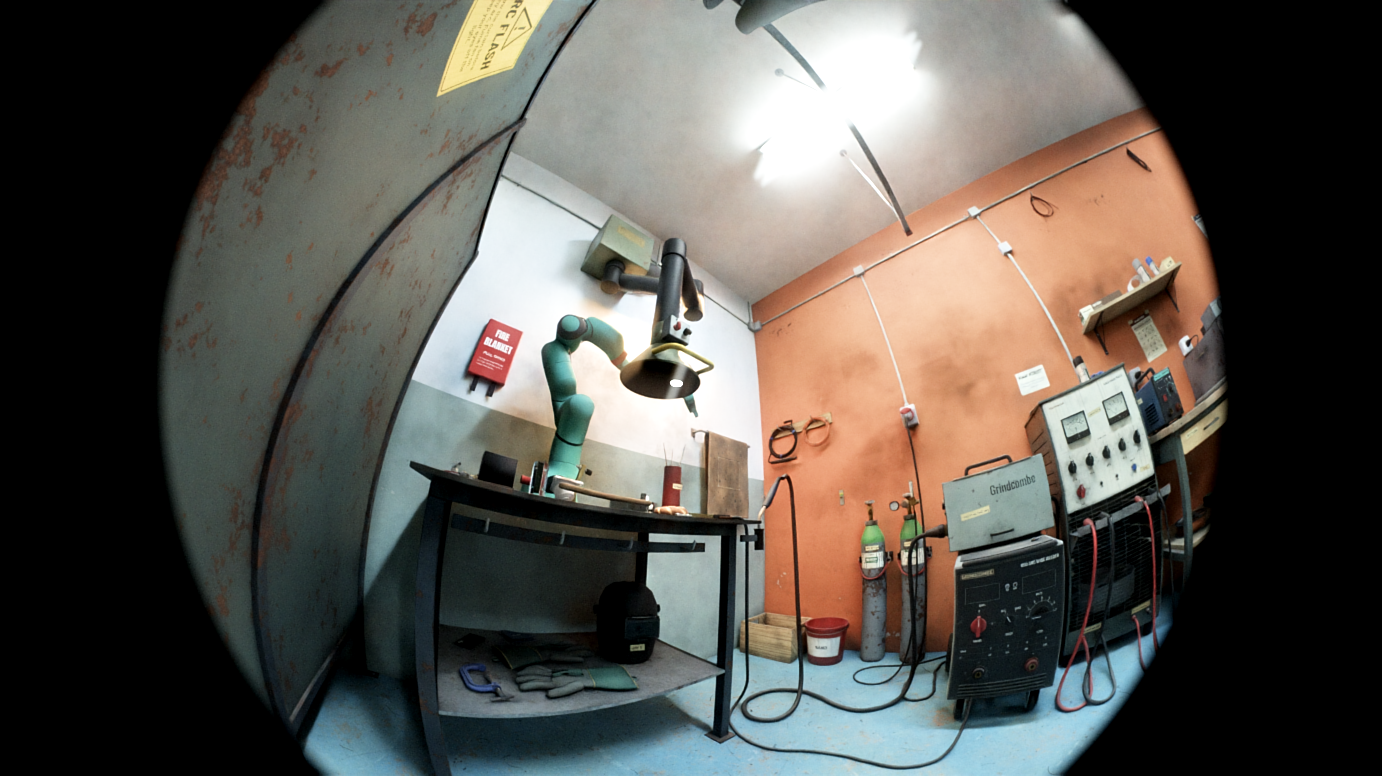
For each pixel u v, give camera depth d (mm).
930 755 239
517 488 1087
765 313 2835
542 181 1668
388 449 763
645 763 436
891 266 1898
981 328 1282
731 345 2518
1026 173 985
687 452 1795
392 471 752
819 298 2374
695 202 2032
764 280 2721
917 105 1063
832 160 1602
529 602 928
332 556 338
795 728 596
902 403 1596
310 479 273
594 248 1552
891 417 1627
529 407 1240
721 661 743
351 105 96
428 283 752
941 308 1524
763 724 651
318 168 110
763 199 1969
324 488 331
